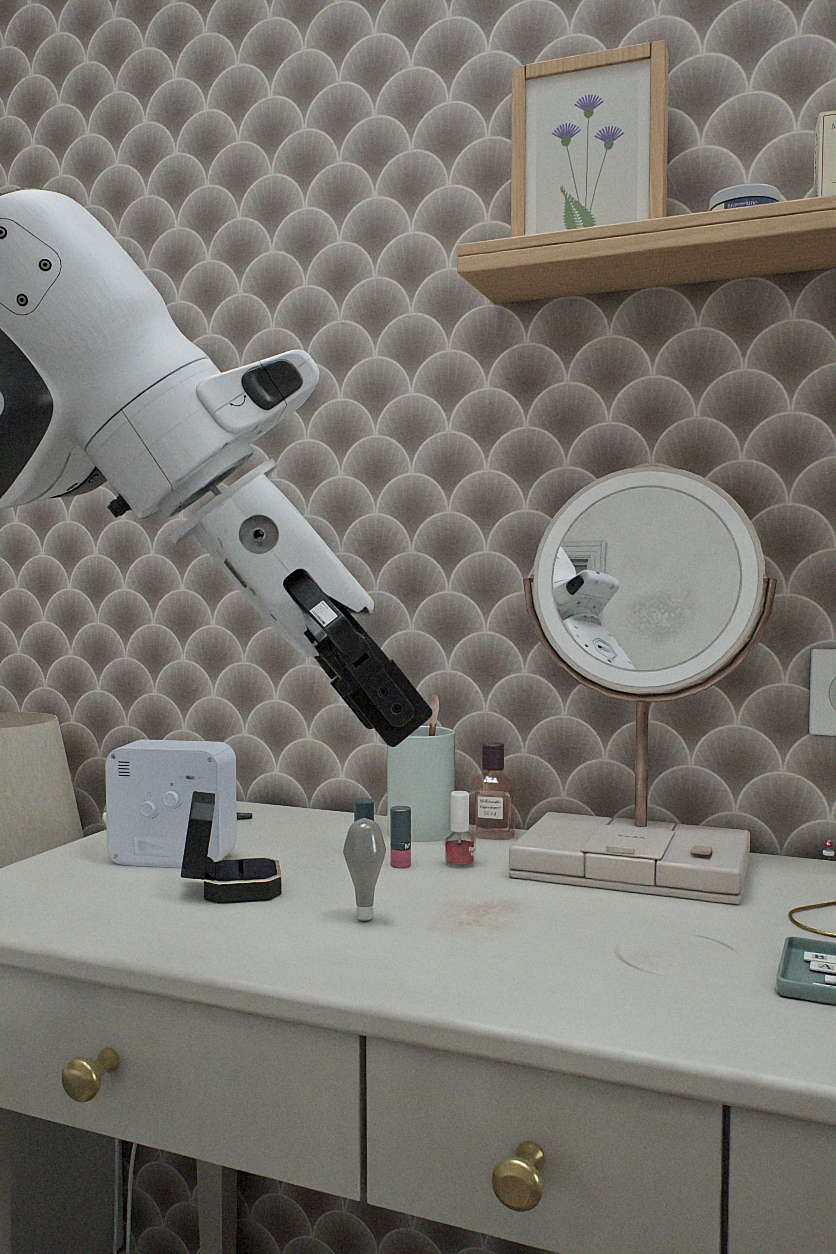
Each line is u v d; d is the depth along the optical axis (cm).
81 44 123.8
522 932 75.5
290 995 64.9
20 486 54.6
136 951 71.8
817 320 94.1
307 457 115.2
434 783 100.6
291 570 52.7
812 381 94.5
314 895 84.2
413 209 108.6
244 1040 68.4
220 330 118.6
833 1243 54.6
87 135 124.2
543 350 104.1
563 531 97.1
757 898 83.3
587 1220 59.8
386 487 111.6
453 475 108.6
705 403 98.3
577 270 93.9
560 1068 58.2
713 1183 56.9
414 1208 64.2
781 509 96.2
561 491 104.2
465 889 85.8
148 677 125.3
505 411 106.0
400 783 101.1
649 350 100.0
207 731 122.4
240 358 117.8
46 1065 75.2
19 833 113.6
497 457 106.6
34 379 51.3
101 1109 73.5
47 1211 116.4
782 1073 54.3
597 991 64.9
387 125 109.2
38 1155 114.8
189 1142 70.6
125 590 125.9
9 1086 76.8
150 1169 129.5
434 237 107.9
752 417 96.7
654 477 94.3
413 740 100.2
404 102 108.3
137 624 125.5
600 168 96.0
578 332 102.6
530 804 107.4
